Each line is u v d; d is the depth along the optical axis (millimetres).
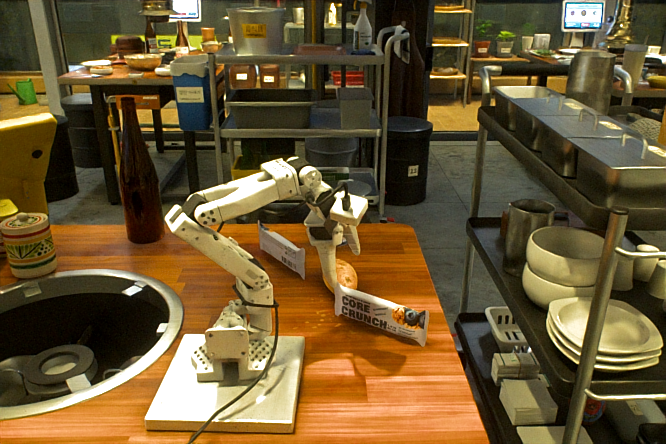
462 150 4322
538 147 1253
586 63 1418
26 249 984
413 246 1142
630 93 1577
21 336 1012
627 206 922
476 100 6037
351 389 748
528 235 1366
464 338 1712
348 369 786
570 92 1466
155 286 983
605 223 893
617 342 1098
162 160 4048
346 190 673
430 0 4137
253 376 734
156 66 3138
